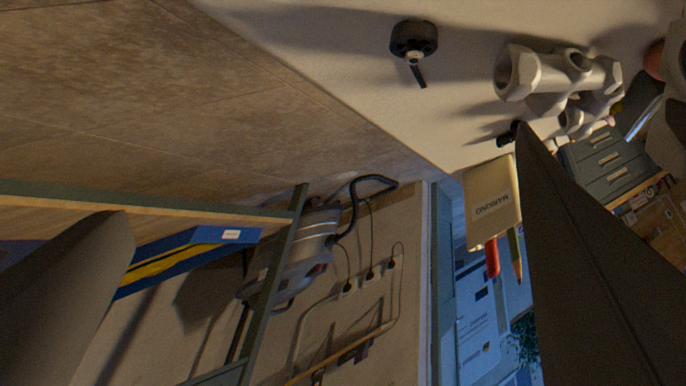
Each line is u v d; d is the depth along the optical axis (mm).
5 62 530
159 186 927
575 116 274
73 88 611
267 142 1006
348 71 141
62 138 677
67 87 605
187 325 1219
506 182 342
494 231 302
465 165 331
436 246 1854
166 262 938
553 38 209
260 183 1164
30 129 631
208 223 919
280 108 918
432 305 1643
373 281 1533
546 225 62
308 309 1446
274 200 1308
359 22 123
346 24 121
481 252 5803
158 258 930
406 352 1387
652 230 1948
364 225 1743
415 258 1661
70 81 599
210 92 764
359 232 1714
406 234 1740
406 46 128
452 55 169
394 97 174
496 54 190
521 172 77
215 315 1326
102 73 615
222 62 719
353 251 1643
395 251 1671
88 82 616
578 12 199
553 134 409
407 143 225
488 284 3994
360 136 1245
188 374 1185
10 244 620
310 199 1458
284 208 1404
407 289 1556
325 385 1280
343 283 1510
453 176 341
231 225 991
